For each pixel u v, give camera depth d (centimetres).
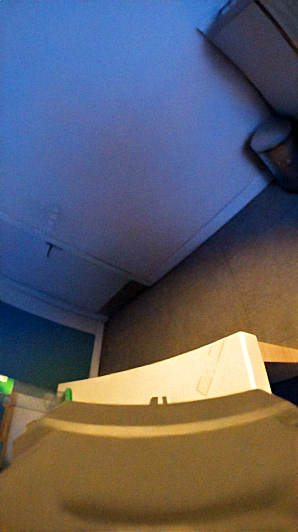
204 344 98.9
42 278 185.0
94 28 49.0
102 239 141.9
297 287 68.3
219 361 13.2
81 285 192.4
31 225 130.2
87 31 49.7
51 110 76.0
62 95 71.2
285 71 39.7
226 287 105.0
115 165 101.5
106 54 58.9
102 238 141.1
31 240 146.3
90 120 82.3
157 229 135.5
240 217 118.5
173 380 16.0
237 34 38.2
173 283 153.7
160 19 47.3
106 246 147.1
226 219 127.2
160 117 82.6
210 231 135.1
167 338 128.2
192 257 147.0
